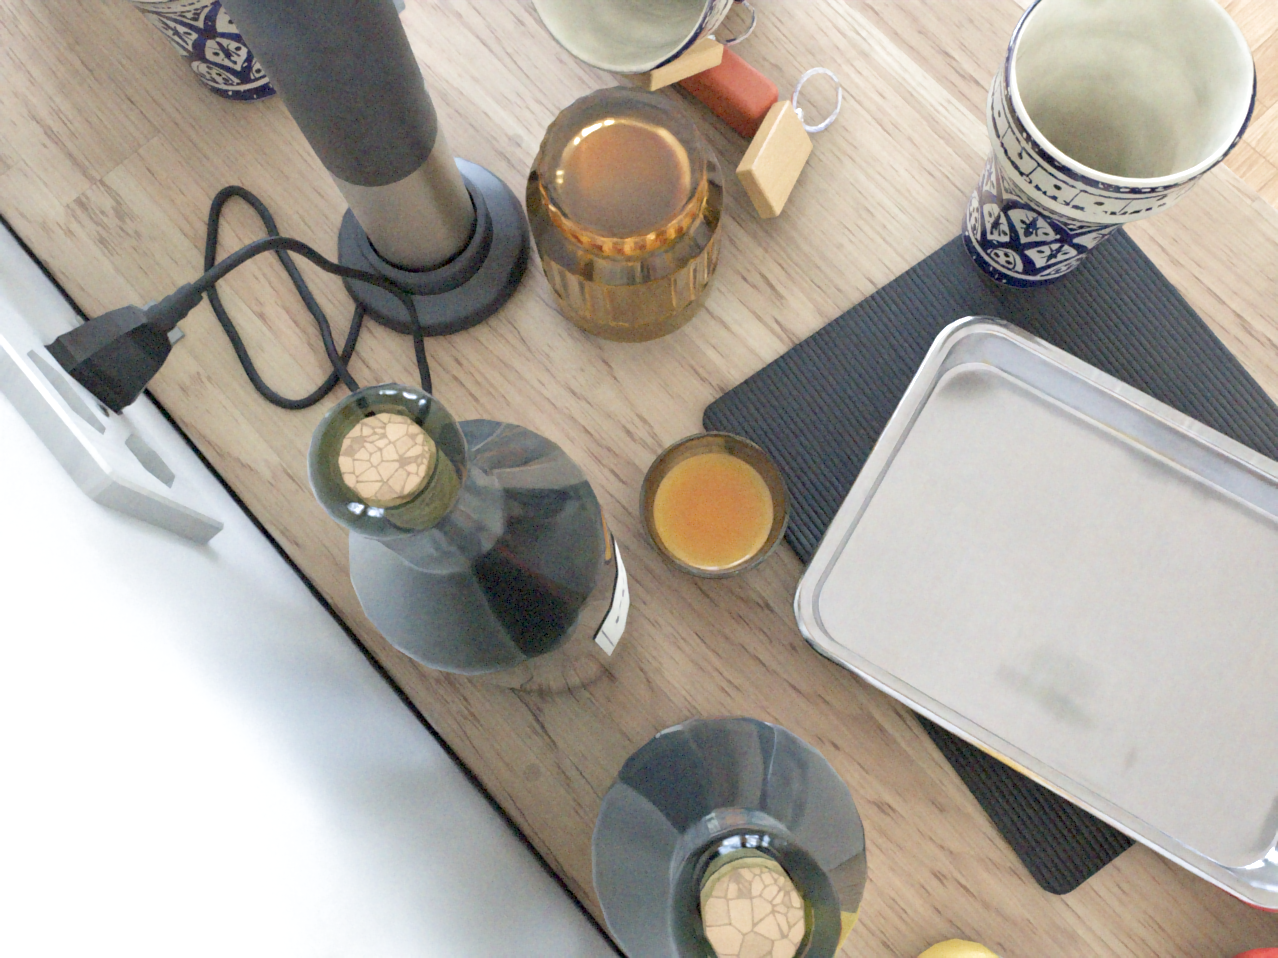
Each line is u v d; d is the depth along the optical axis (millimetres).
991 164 475
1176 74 450
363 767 368
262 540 521
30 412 341
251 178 571
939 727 494
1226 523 508
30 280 524
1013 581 506
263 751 295
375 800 350
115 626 272
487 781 500
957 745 492
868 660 500
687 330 544
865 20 578
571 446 533
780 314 544
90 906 171
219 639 339
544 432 535
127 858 192
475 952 318
